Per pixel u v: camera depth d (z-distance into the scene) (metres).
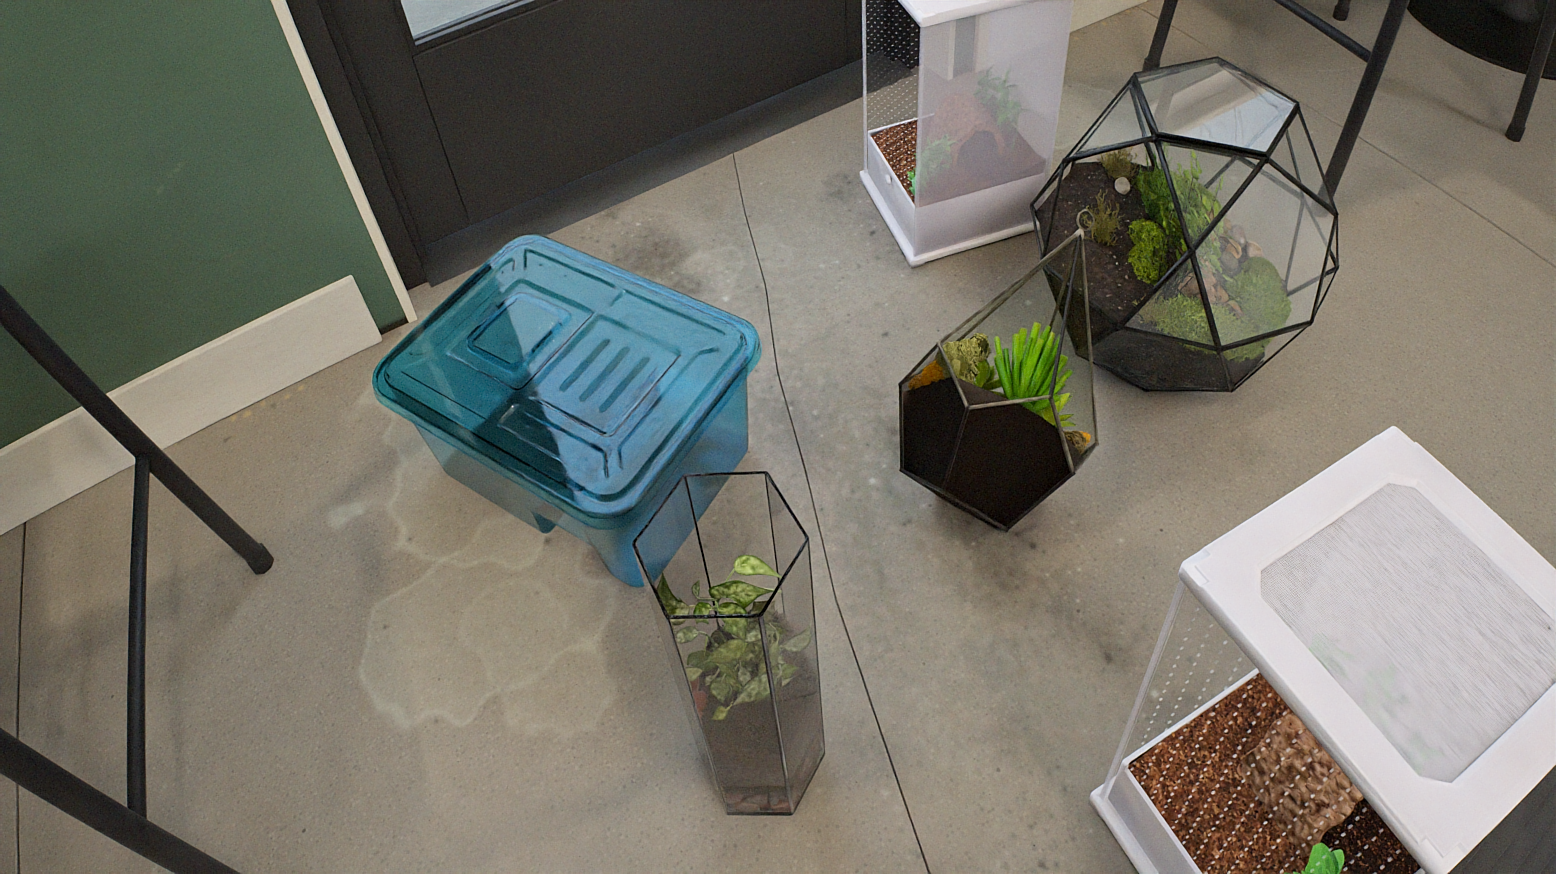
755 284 1.200
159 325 1.028
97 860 0.774
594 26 1.244
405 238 1.211
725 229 1.280
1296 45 1.477
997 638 0.849
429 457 1.057
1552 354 1.001
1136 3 1.591
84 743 0.852
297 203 1.041
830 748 0.797
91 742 0.853
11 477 1.009
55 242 0.910
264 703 0.870
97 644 0.928
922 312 1.137
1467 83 1.379
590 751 0.815
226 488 1.055
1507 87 1.367
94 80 0.847
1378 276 1.109
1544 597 0.473
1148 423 0.994
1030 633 0.849
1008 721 0.798
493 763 0.815
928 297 1.154
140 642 0.681
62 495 1.060
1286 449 0.954
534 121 1.279
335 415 1.116
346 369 1.168
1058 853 0.723
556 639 0.890
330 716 0.856
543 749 0.819
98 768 0.834
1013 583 0.884
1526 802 0.686
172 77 0.889
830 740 0.802
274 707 0.866
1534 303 1.056
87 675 0.903
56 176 0.875
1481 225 1.156
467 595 0.932
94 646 0.926
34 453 1.010
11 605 0.970
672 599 0.625
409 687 0.870
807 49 1.452
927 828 0.747
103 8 0.816
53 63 0.816
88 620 0.949
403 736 0.838
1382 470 0.545
